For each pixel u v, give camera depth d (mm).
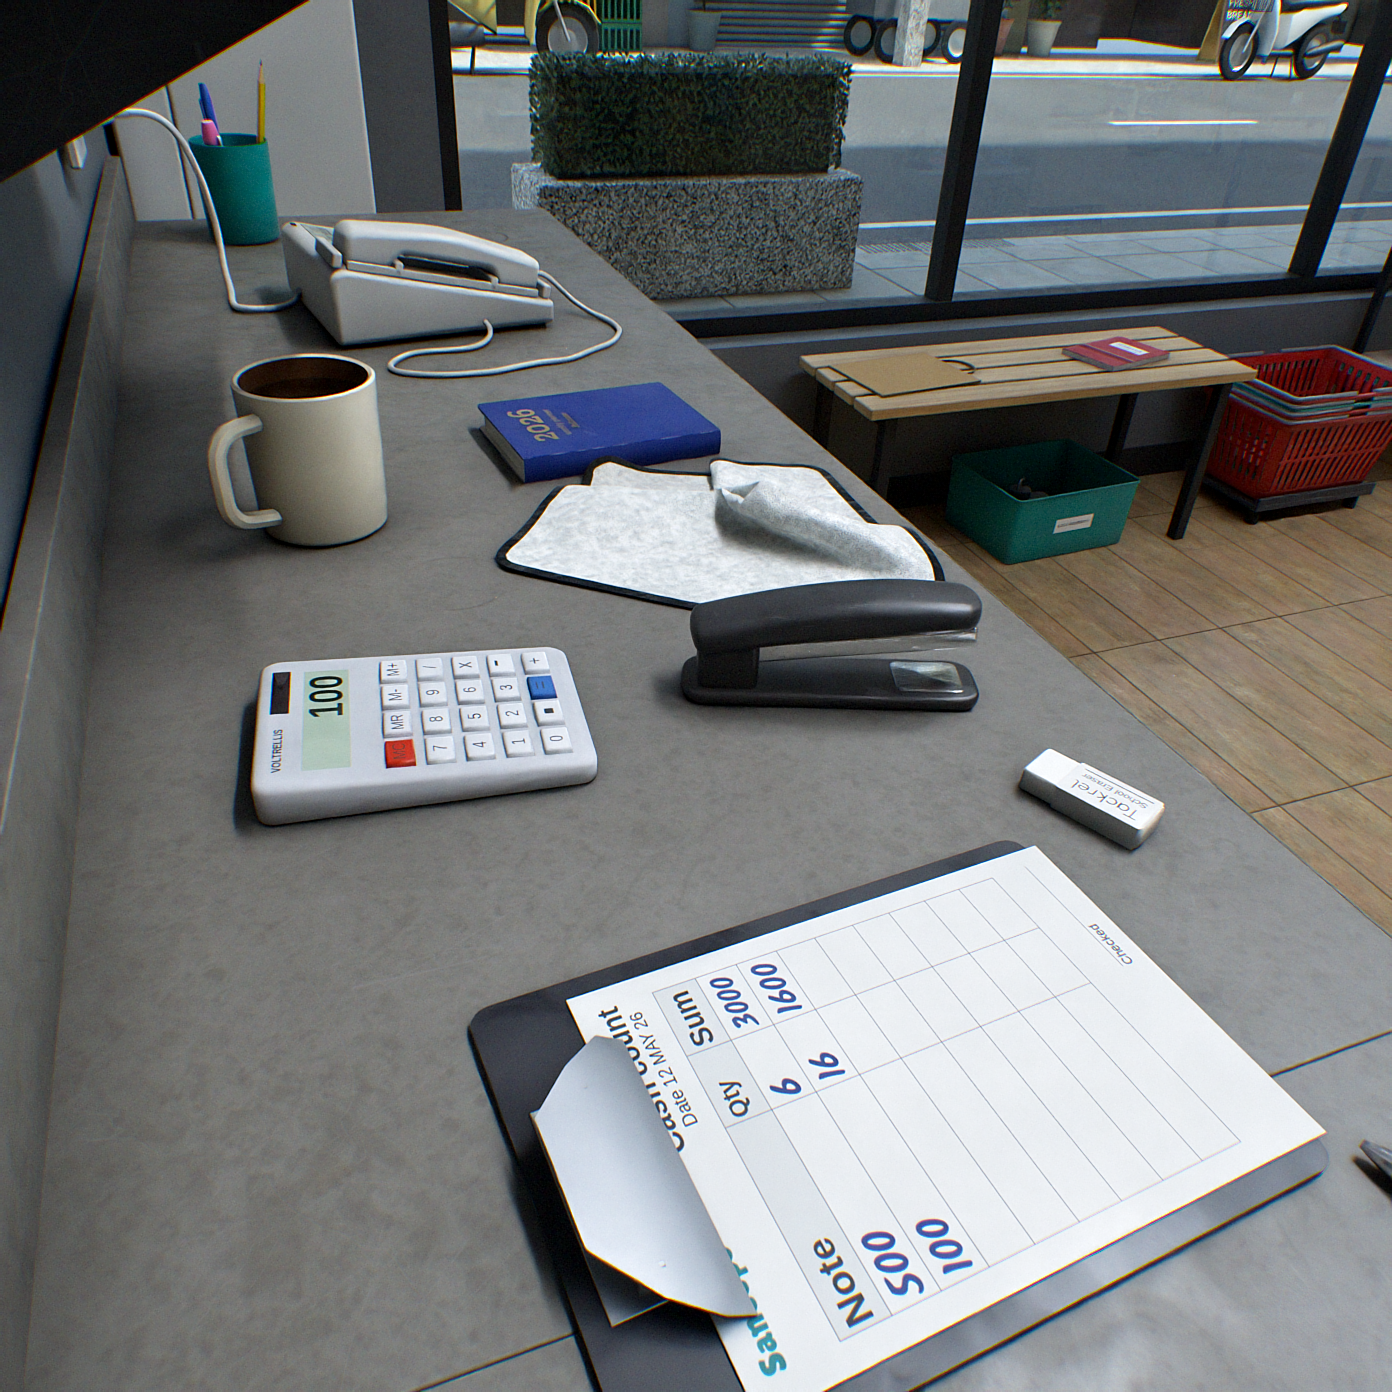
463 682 528
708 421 811
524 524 704
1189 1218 338
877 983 407
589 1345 301
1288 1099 374
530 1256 323
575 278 1178
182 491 720
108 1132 349
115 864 444
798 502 670
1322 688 2249
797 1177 342
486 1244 325
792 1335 304
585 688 559
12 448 566
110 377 821
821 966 412
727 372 957
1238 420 2813
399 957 412
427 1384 294
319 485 641
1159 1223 337
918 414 2263
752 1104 363
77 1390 289
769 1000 398
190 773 492
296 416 615
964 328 2632
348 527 663
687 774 507
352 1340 302
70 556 549
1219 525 2858
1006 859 464
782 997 399
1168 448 3073
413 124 1974
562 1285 316
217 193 1188
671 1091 365
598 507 701
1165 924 444
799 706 553
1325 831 1884
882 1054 381
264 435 624
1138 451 3038
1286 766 2029
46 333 719
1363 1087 384
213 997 393
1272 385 2976
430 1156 347
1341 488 2895
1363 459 2871
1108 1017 399
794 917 433
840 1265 321
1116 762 529
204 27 466
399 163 2000
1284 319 2975
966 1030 391
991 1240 329
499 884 445
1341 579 2643
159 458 760
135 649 569
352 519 662
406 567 652
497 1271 319
